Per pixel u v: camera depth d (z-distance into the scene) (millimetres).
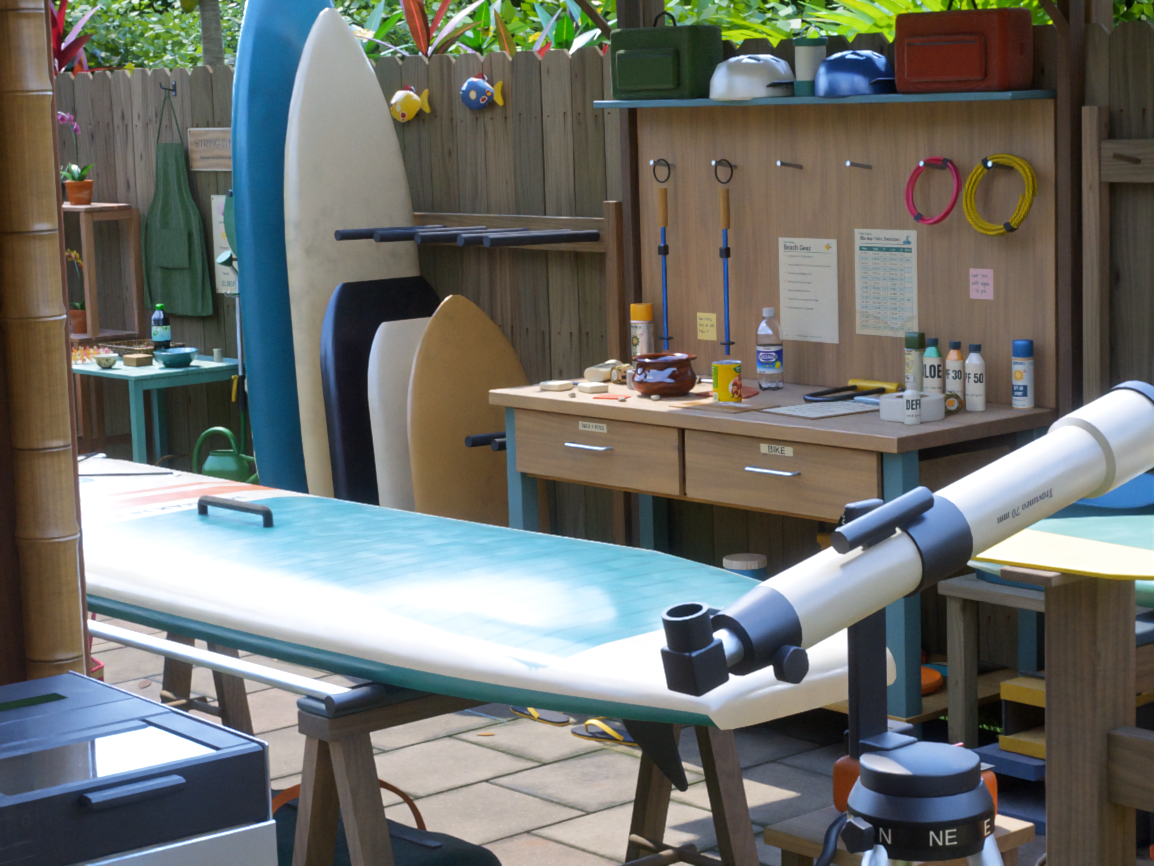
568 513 7609
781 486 6047
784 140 6682
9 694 2044
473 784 6077
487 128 7689
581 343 7470
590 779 6076
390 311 7617
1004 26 5919
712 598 4160
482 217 7627
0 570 2281
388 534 4783
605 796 5928
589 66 7297
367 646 4043
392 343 7390
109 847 1786
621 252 7187
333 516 5022
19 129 2187
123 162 9344
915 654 5854
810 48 6443
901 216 6398
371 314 7574
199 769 1827
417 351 7241
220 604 4364
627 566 4383
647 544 7211
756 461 6103
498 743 6434
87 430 9190
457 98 7781
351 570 4427
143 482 5533
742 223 6840
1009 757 5578
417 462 7207
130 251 9274
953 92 6061
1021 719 5681
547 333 7583
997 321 6199
